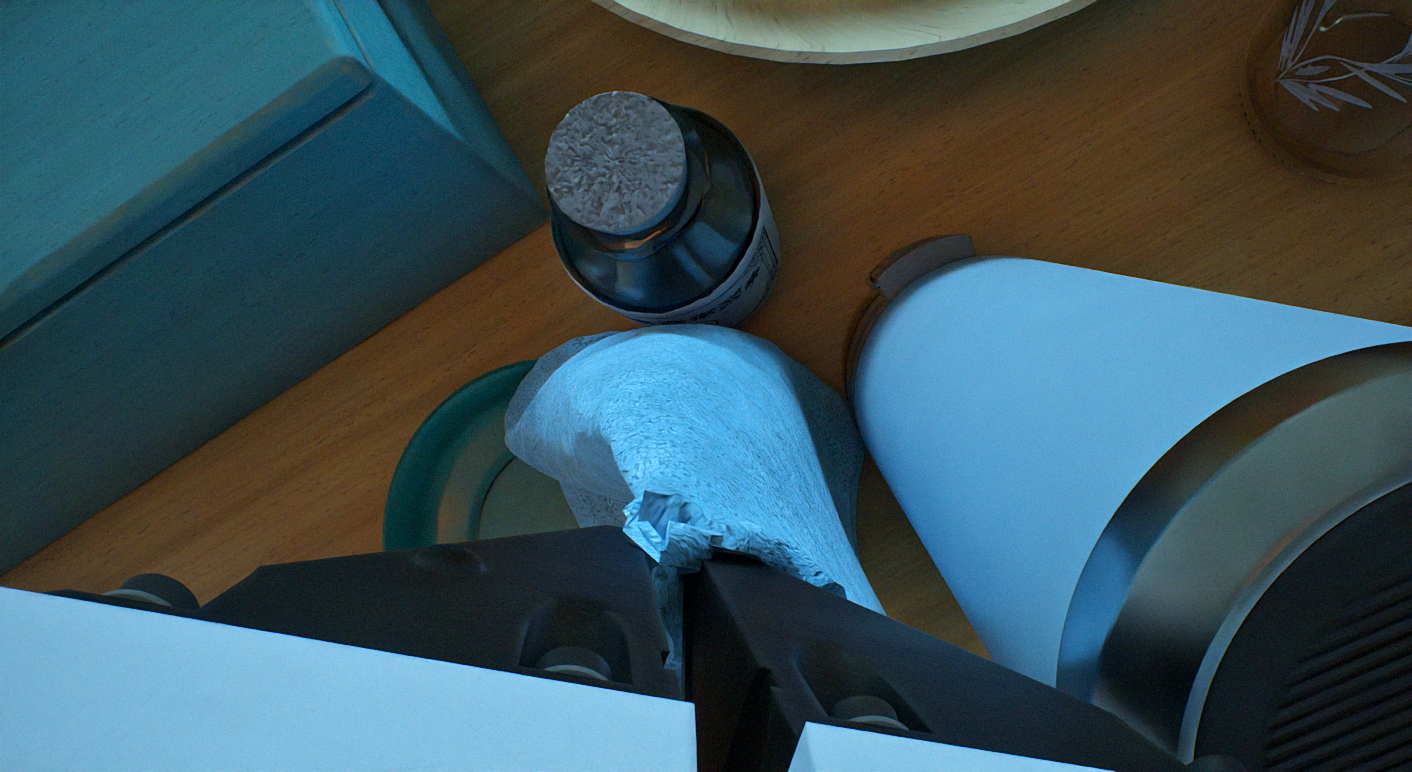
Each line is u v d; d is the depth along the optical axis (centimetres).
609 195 25.2
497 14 39.1
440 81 32.6
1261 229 33.2
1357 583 9.5
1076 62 34.7
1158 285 17.9
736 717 8.0
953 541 16.9
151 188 24.5
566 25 38.5
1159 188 33.9
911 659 8.7
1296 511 9.5
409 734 5.2
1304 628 9.6
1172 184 33.8
